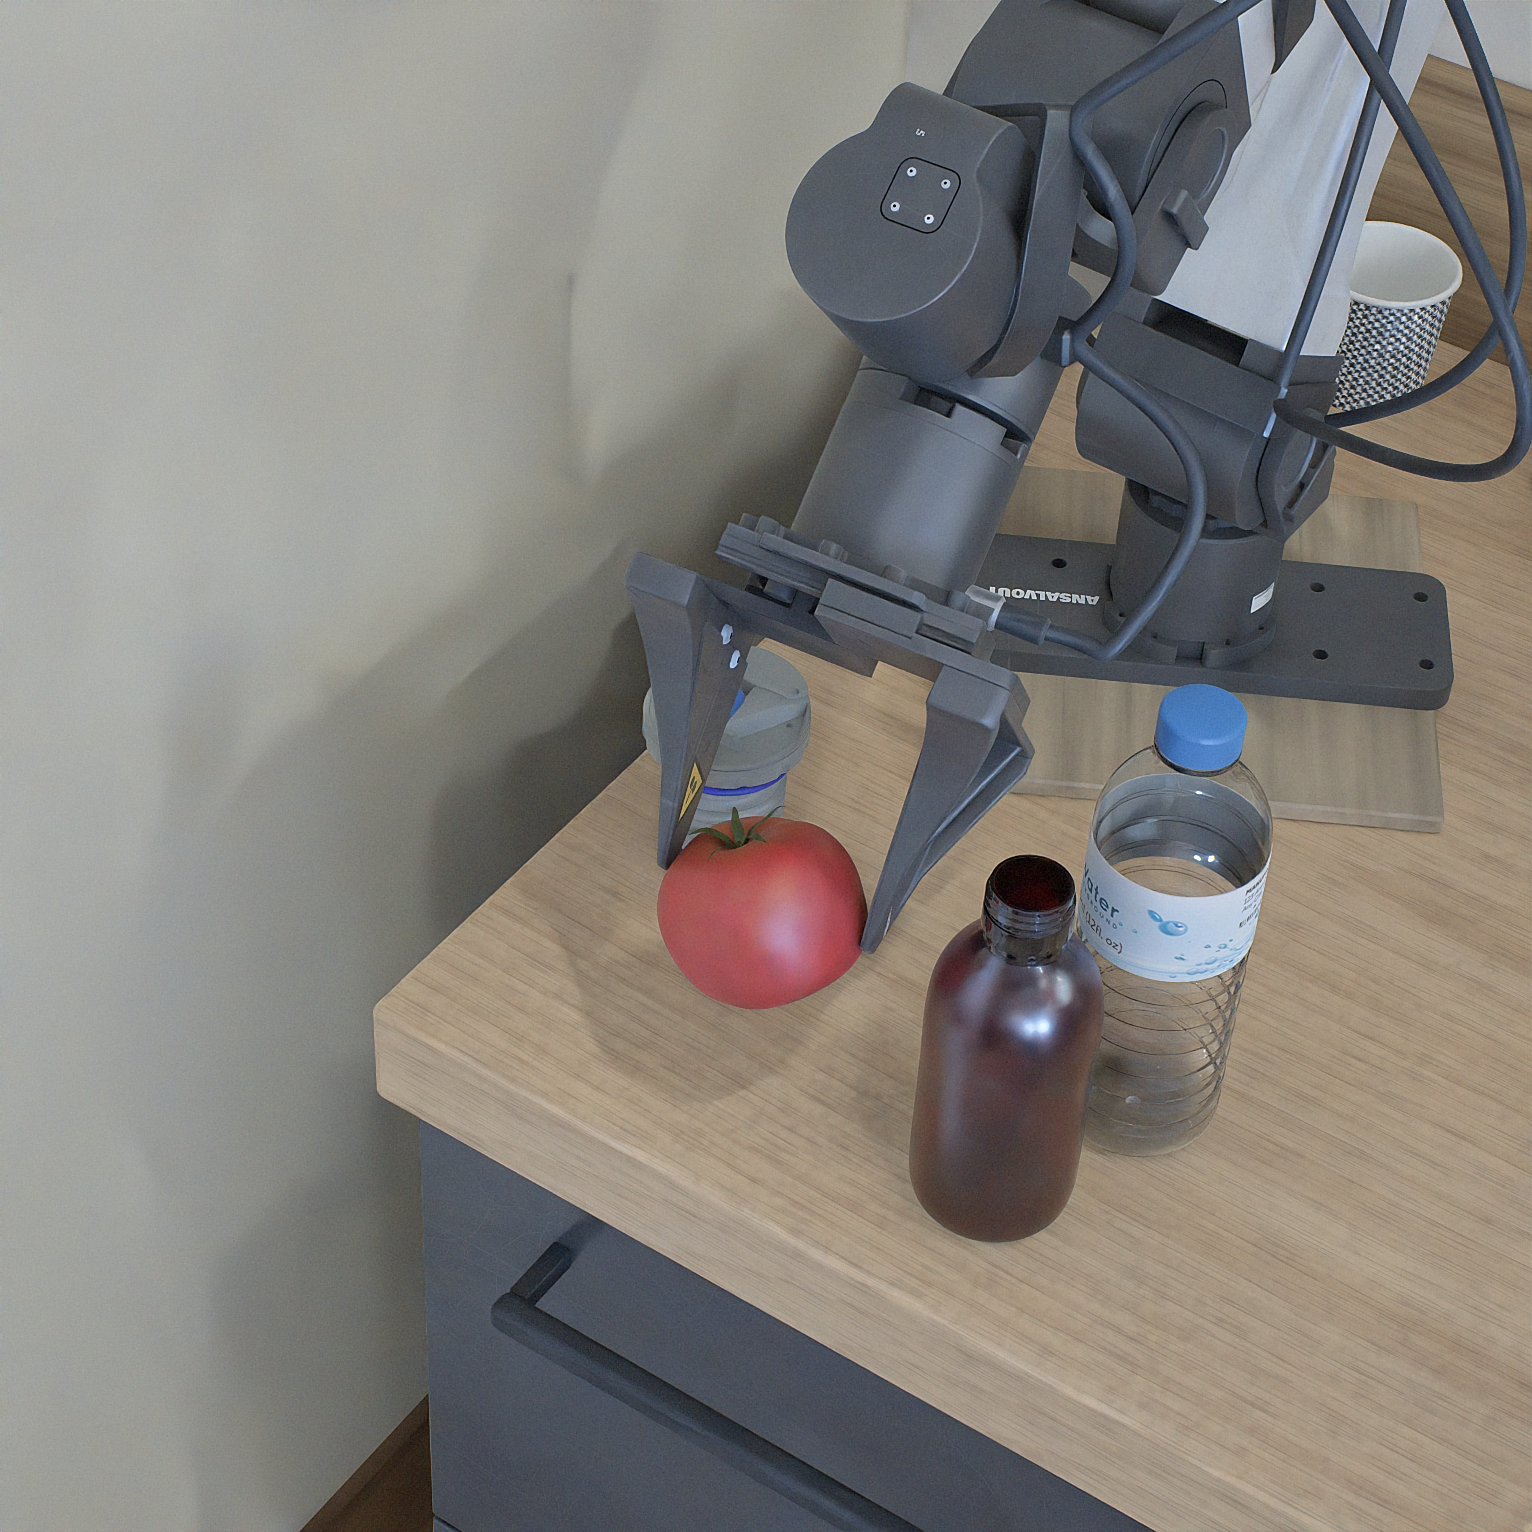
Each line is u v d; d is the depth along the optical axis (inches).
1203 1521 40.54
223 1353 59.48
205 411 47.00
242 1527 63.13
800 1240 42.16
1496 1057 45.04
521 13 49.70
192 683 49.61
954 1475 44.62
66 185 42.35
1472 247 38.59
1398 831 48.21
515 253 52.40
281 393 48.44
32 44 40.69
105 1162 53.21
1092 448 47.23
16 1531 55.72
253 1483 62.74
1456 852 47.95
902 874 39.48
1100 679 49.83
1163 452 46.41
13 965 48.65
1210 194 39.60
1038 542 51.53
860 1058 44.46
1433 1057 44.98
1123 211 37.06
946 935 46.22
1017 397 38.72
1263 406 45.23
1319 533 52.67
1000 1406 41.60
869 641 37.84
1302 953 46.30
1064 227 37.21
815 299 36.35
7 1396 53.63
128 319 44.61
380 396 50.76
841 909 40.07
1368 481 54.27
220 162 44.90
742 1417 46.81
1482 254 38.60
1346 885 47.34
